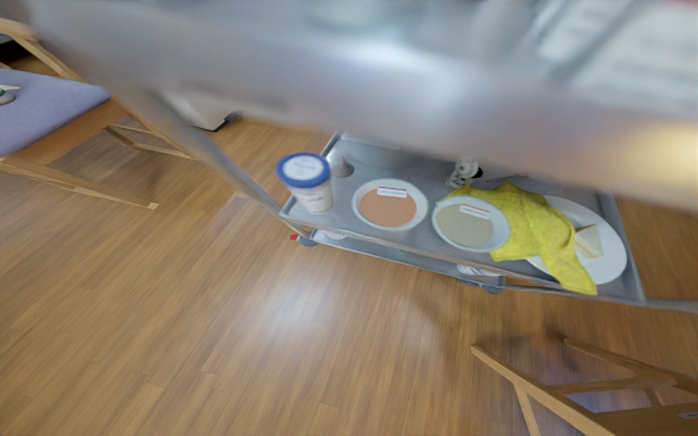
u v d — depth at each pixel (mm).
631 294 360
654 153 67
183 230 879
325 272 833
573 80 101
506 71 104
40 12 75
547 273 376
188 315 725
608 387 488
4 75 607
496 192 440
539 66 109
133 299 738
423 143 91
